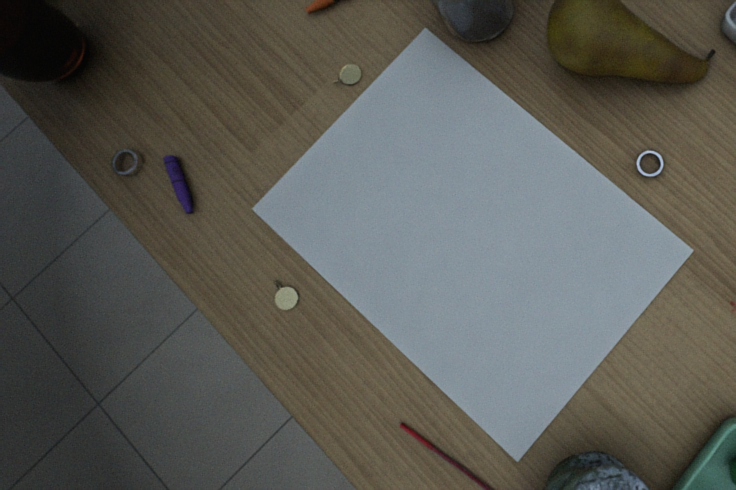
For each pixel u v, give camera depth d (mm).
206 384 862
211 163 331
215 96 339
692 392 298
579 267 311
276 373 308
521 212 318
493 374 303
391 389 305
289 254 320
